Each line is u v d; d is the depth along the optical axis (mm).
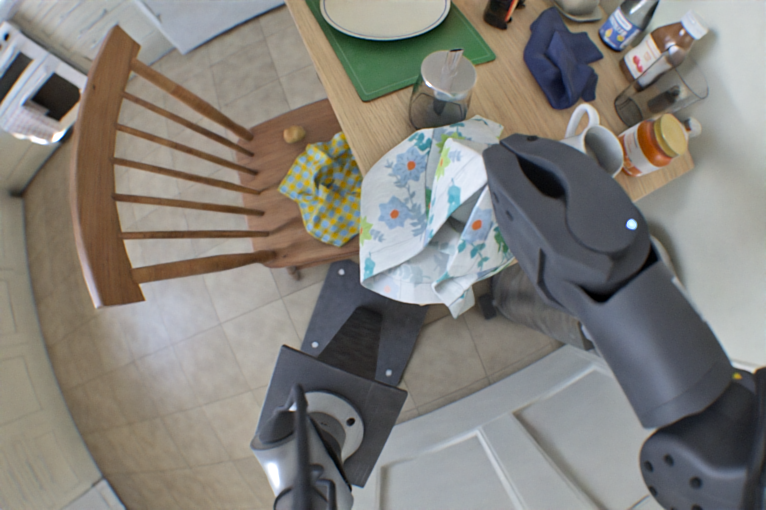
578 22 376
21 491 405
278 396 347
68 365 1076
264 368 1091
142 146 1122
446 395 1091
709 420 78
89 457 1034
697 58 268
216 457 1072
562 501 422
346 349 548
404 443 924
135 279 292
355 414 336
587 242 134
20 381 767
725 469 52
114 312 1092
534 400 847
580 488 436
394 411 347
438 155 337
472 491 589
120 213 1110
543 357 1098
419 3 361
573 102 346
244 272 1104
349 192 656
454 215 306
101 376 1078
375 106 366
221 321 1096
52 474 677
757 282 293
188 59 1140
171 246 1106
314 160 651
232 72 1136
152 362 1086
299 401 128
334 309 1088
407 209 347
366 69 361
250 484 1068
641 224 135
